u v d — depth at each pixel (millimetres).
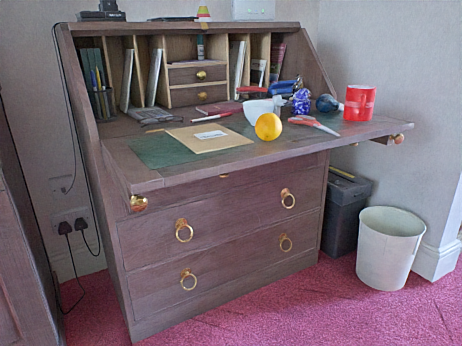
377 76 1392
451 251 1335
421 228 1279
